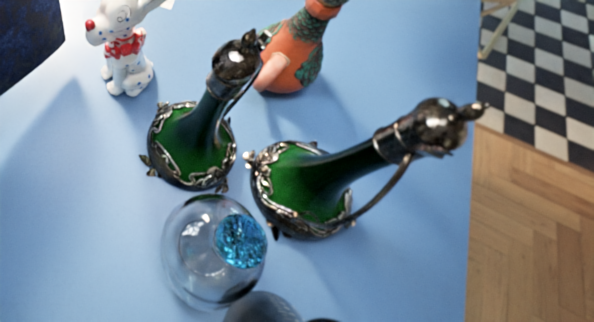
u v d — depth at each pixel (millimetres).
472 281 1110
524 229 1186
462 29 716
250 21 728
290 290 488
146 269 501
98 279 495
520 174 1280
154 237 522
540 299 1086
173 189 557
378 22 726
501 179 1271
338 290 488
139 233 525
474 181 1267
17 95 642
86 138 600
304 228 496
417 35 709
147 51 690
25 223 532
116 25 465
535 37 1591
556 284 1106
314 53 551
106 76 647
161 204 545
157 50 691
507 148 1329
